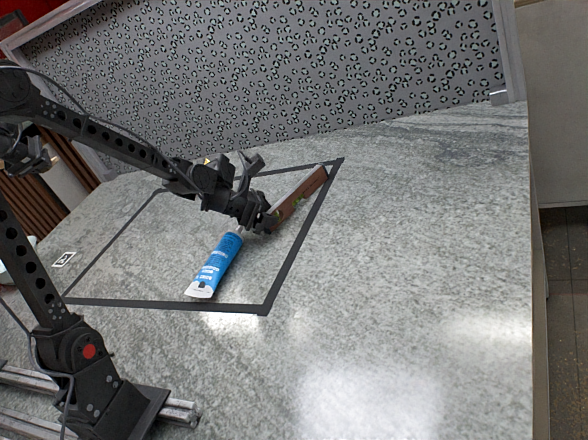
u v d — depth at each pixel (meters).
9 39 1.527
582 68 1.229
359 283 0.811
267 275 0.938
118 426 0.683
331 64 1.216
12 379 0.963
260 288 0.914
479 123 1.062
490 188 0.866
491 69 1.076
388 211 0.940
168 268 1.122
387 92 1.212
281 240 1.017
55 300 0.646
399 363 0.650
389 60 1.152
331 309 0.789
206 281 0.959
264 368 0.745
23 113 0.629
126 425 0.696
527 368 0.567
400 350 0.666
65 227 1.652
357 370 0.670
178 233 1.247
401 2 1.049
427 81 1.152
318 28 1.162
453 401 0.574
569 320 1.345
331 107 1.304
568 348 1.280
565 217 1.662
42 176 2.265
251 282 0.941
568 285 1.438
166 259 1.161
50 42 1.523
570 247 1.549
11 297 1.369
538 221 1.242
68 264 1.385
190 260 1.109
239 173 1.393
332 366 0.694
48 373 0.624
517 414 0.529
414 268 0.784
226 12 1.223
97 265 1.297
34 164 1.085
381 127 1.249
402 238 0.858
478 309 0.666
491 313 0.652
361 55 1.169
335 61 1.206
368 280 0.807
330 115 1.323
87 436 0.695
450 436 0.541
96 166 1.831
